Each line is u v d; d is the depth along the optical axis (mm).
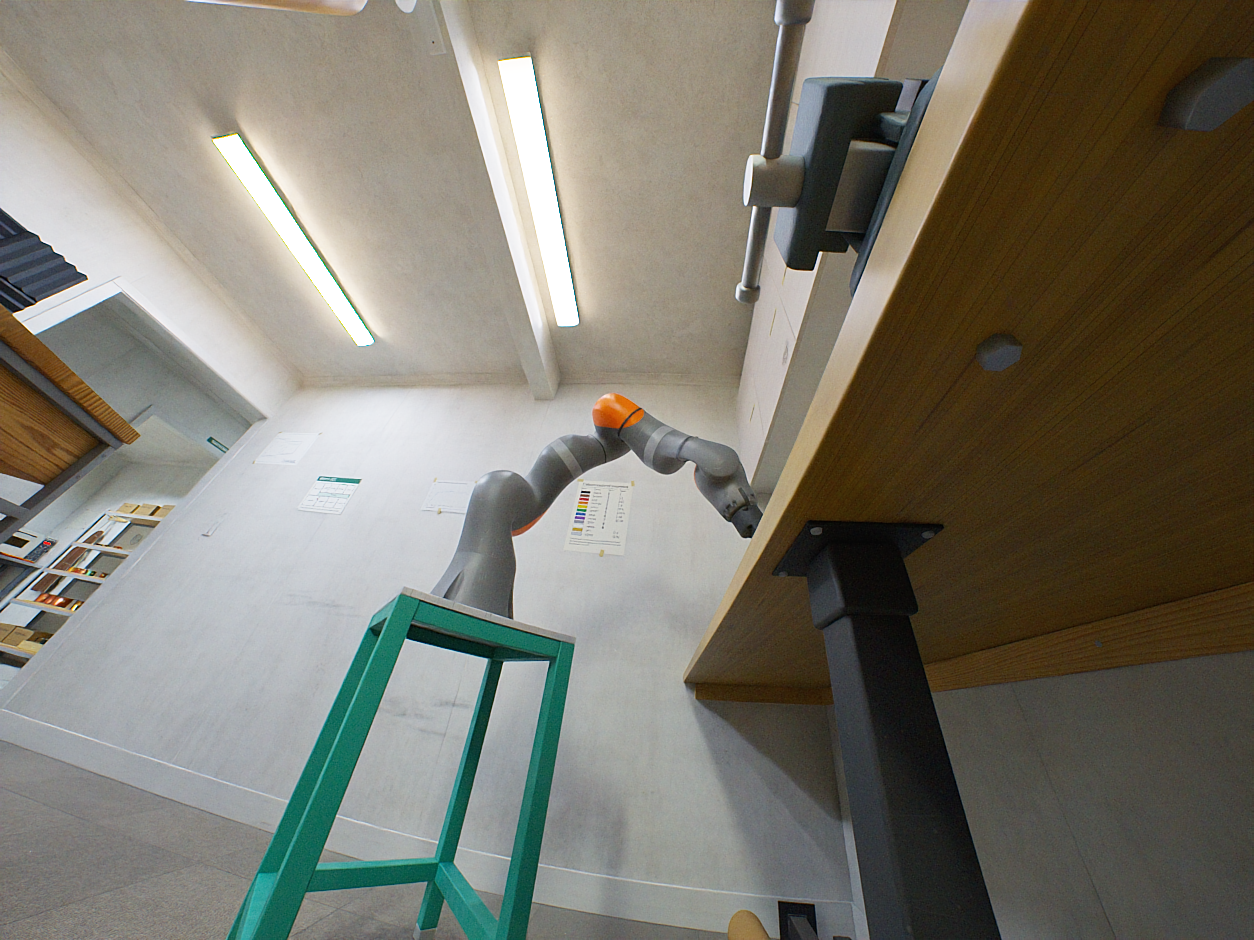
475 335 2300
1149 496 200
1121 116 76
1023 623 450
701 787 1136
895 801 176
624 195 1583
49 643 1464
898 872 158
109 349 2312
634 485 1954
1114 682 408
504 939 473
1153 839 348
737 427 2171
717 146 1392
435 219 1714
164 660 1424
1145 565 280
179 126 1389
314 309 2193
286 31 1145
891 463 201
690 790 1132
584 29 1131
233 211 1696
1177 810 332
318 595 1619
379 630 829
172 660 1425
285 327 2327
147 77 1248
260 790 1134
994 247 106
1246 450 159
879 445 190
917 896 151
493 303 2101
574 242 1781
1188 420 149
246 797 1111
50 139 1345
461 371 2564
